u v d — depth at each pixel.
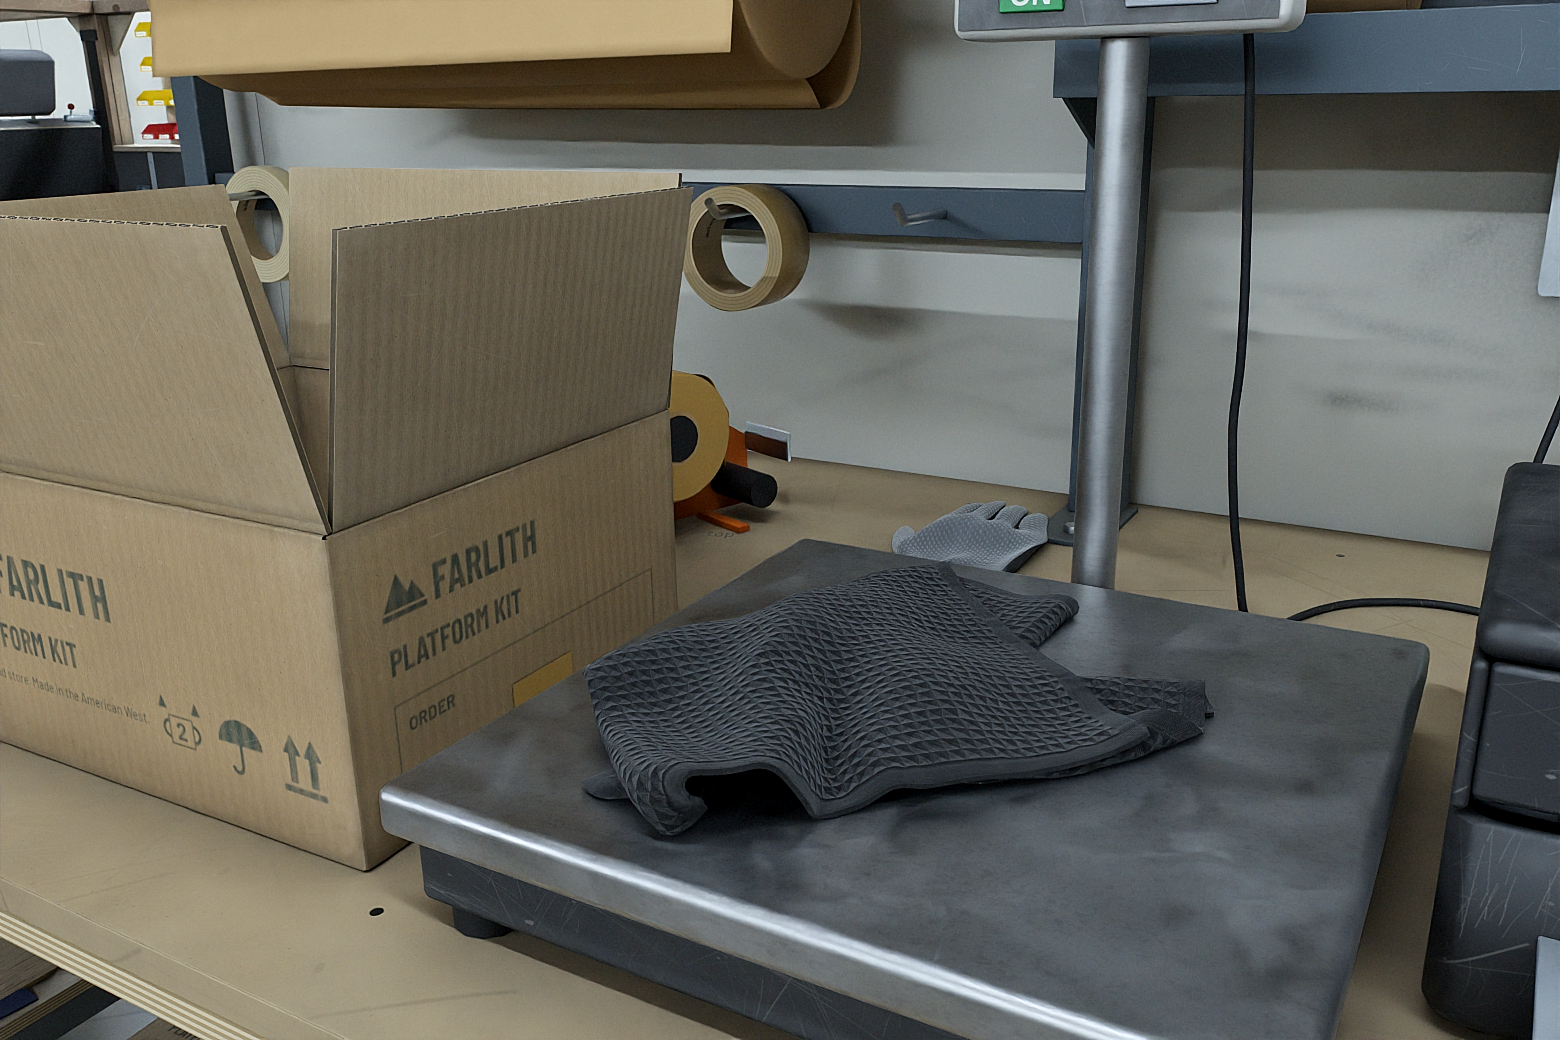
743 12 0.873
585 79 1.012
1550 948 0.447
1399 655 0.639
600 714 0.552
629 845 0.488
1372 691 0.602
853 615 0.633
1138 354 1.090
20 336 0.584
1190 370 1.072
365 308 0.528
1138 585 0.929
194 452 0.564
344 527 0.557
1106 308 0.707
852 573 0.761
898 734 0.532
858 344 1.218
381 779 0.597
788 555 0.792
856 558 0.785
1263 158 1.001
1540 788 0.441
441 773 0.542
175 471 0.579
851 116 1.161
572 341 0.659
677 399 0.985
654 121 1.264
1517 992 0.463
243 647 0.596
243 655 0.598
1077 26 0.658
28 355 0.589
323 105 1.239
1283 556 0.981
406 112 1.418
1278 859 0.472
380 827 0.600
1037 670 0.602
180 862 0.609
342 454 0.542
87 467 0.613
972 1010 0.410
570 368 0.665
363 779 0.587
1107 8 0.648
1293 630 0.670
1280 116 0.988
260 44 1.074
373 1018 0.504
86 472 0.616
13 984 0.793
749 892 0.458
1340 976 0.413
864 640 0.608
